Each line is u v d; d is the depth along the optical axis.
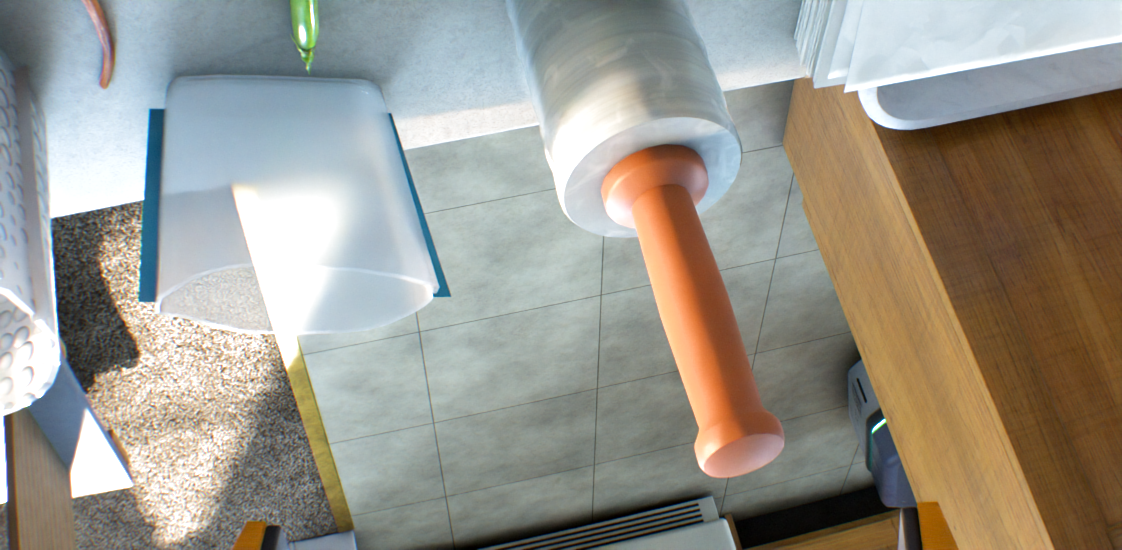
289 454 2.494
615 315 2.415
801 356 2.720
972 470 1.638
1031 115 1.797
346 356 2.290
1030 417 1.539
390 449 2.570
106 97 0.673
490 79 0.744
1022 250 1.672
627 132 0.604
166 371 2.195
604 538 3.014
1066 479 1.496
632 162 0.614
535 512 2.946
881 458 2.643
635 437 2.795
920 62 0.776
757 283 2.461
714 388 0.562
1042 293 1.638
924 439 1.779
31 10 0.616
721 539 2.966
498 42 0.724
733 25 0.764
